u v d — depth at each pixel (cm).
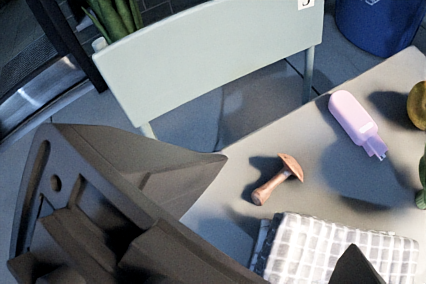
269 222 23.7
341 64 128.5
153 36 30.9
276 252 16.9
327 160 27.6
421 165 18.5
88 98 136.4
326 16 149.1
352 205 24.9
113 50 29.6
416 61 33.2
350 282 8.7
